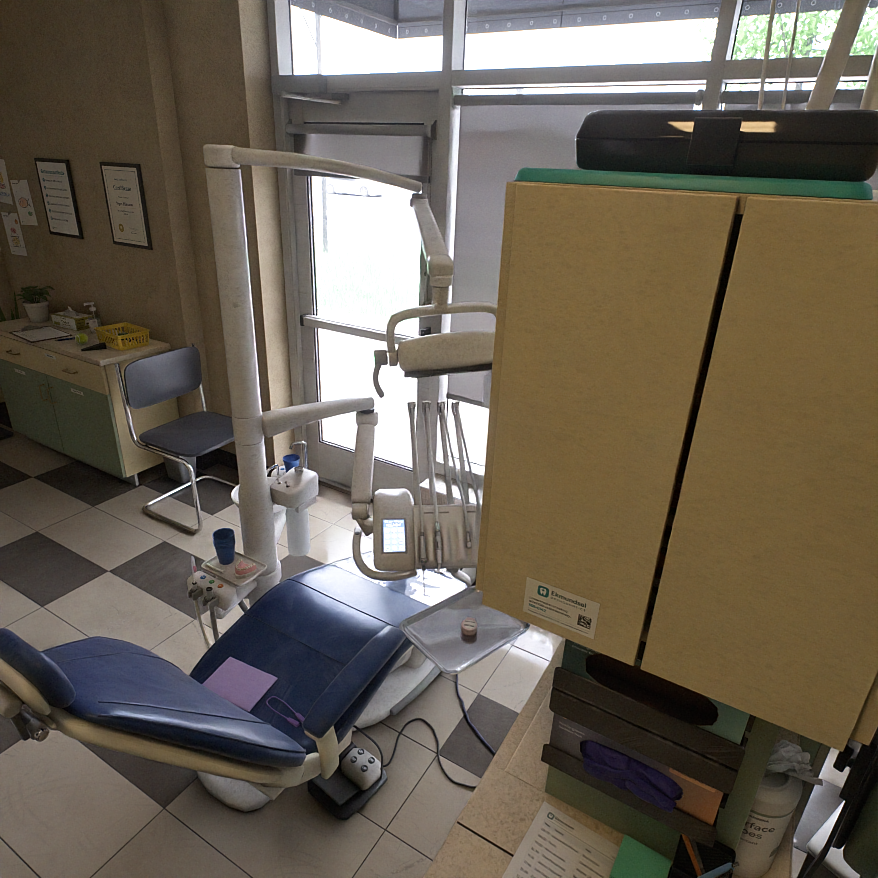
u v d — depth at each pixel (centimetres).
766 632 66.2
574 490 72.5
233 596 190.0
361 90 276.1
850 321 52.9
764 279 55.2
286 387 359.4
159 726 109.7
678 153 60.5
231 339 179.4
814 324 54.4
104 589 277.8
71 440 372.7
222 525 329.5
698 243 57.0
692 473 64.5
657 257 59.2
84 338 348.2
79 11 308.6
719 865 93.9
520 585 81.5
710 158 58.3
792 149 55.6
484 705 226.7
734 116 57.5
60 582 281.0
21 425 400.7
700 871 91.8
